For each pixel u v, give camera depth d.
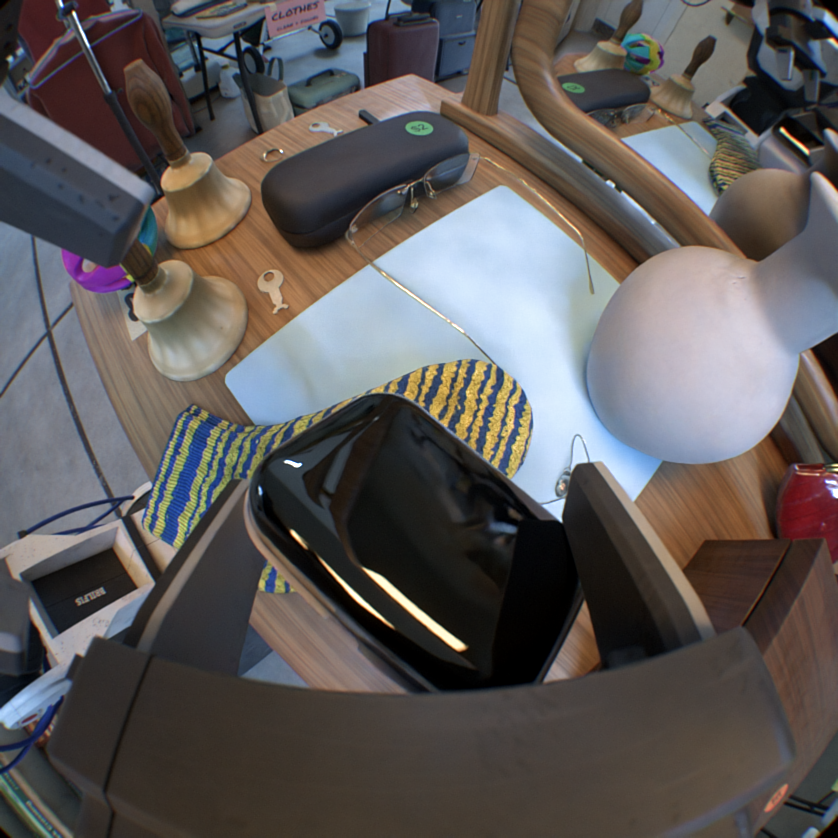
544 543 0.092
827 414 0.164
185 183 0.208
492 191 0.276
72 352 1.096
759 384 0.117
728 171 0.145
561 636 0.077
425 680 0.066
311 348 0.233
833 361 0.147
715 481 0.231
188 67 1.331
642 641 0.051
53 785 0.451
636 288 0.160
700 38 0.090
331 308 0.241
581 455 0.226
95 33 0.387
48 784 0.431
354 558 0.076
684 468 0.232
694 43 0.096
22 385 1.048
